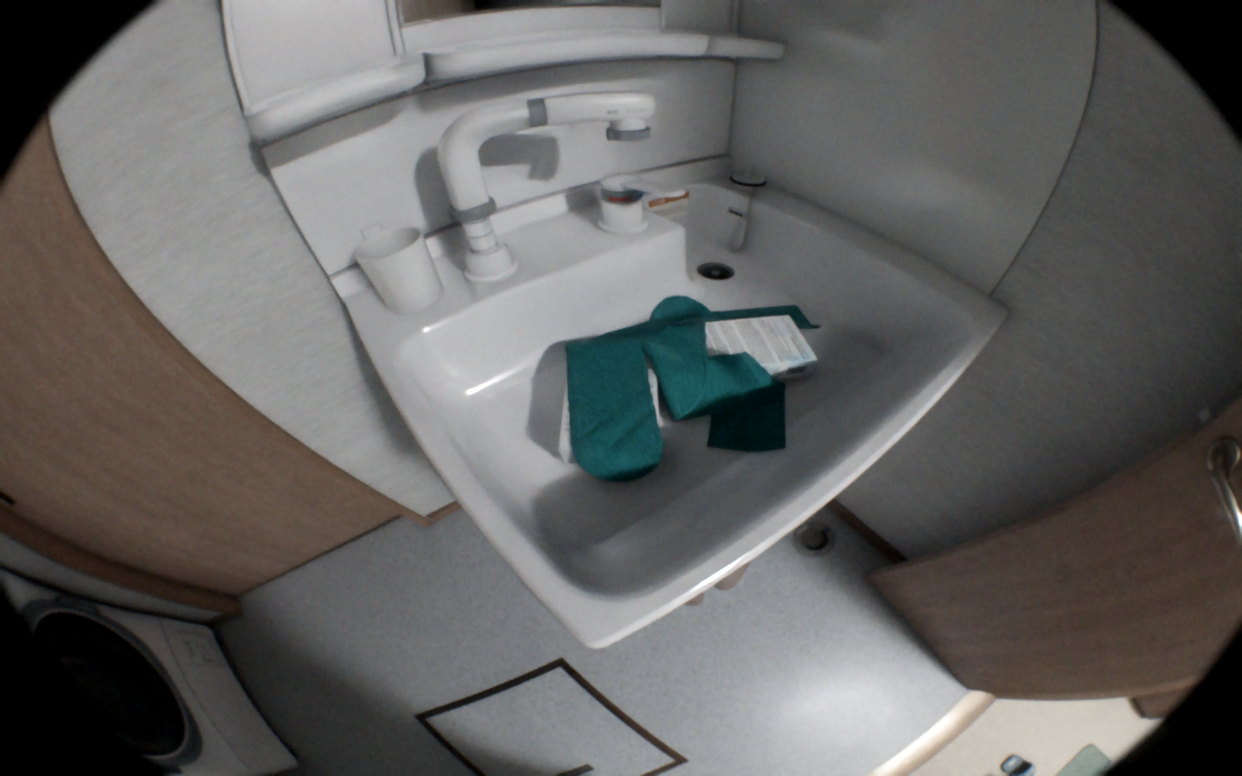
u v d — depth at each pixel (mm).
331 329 504
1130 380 300
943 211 415
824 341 534
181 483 516
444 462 302
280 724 535
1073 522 361
